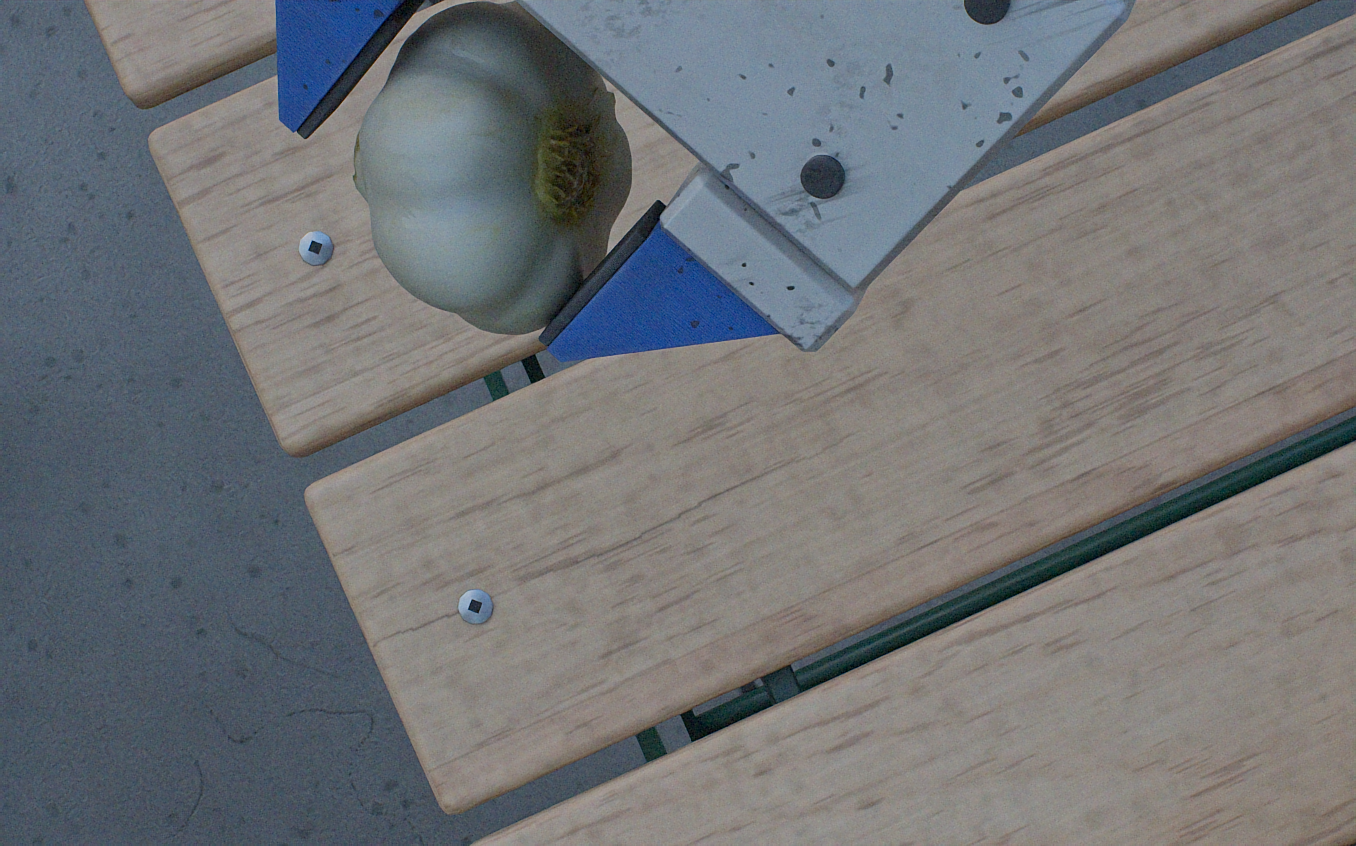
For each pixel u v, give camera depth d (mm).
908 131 435
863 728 613
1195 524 617
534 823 611
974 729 613
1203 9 625
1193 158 622
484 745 612
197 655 1331
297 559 1334
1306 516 616
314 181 621
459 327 619
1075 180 622
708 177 458
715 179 458
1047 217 621
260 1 624
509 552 615
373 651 615
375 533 616
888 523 616
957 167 436
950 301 620
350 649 1331
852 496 616
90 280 1344
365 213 621
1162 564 615
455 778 612
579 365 620
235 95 624
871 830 611
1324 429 1341
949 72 430
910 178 438
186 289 1344
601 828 611
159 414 1339
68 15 1354
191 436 1339
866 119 436
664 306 471
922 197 439
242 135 622
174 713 1329
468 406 1340
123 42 624
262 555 1334
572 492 616
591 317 476
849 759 612
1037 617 615
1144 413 618
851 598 615
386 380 618
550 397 618
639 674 613
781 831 611
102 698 1329
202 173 621
